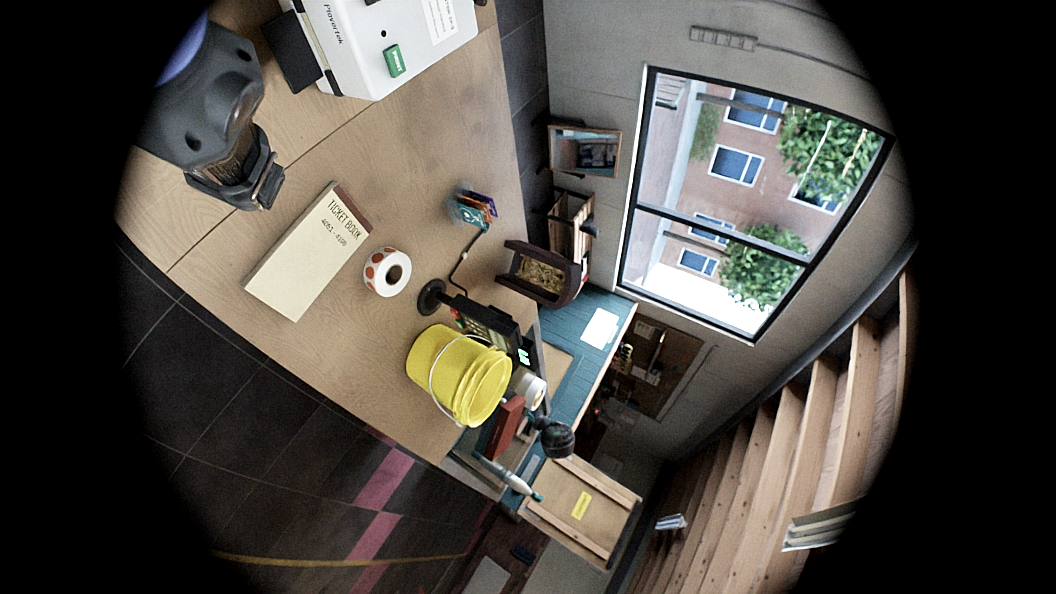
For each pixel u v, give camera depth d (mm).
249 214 420
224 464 1468
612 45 2203
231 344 1347
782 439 2978
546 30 2368
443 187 717
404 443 954
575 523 2905
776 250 2617
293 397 1717
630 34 2090
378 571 3263
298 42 358
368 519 2756
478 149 766
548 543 6601
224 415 1408
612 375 5740
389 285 642
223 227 398
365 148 532
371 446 2447
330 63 376
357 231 561
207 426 1347
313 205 486
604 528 2895
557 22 2284
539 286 1028
